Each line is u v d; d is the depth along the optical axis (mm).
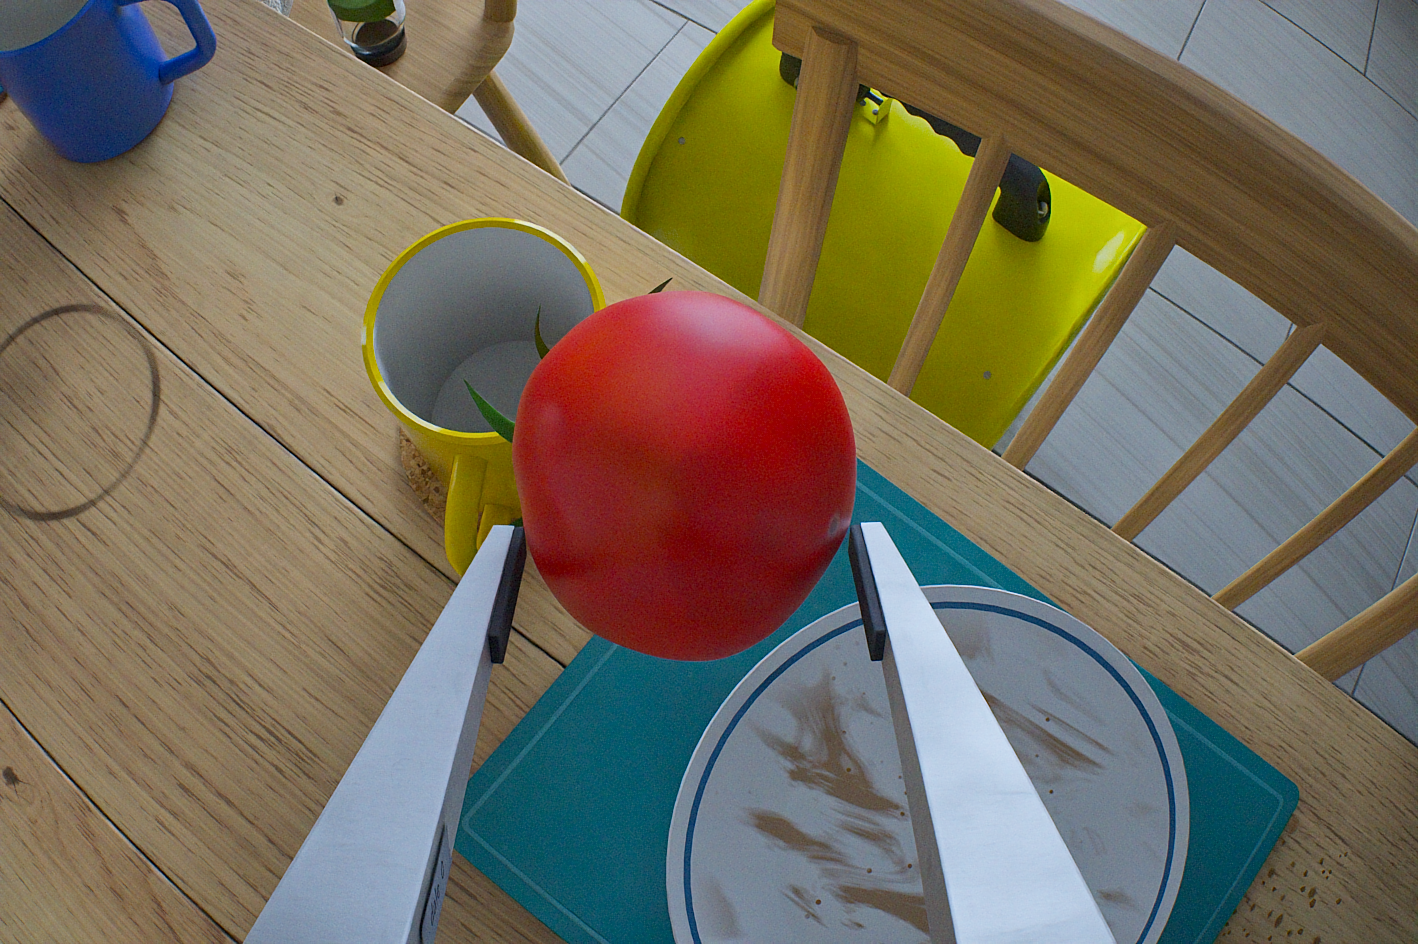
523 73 1479
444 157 523
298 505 454
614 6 1520
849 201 934
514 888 379
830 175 473
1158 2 1480
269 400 476
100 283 507
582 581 179
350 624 432
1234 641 400
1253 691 390
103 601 440
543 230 384
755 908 362
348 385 476
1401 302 320
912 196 917
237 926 380
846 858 370
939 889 122
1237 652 398
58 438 474
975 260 892
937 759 141
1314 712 381
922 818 136
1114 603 413
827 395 185
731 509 168
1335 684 1052
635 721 404
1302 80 1412
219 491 459
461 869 389
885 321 930
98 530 454
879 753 386
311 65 553
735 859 368
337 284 498
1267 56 1432
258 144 534
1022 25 357
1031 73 372
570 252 380
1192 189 364
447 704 158
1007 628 392
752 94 974
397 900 122
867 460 447
